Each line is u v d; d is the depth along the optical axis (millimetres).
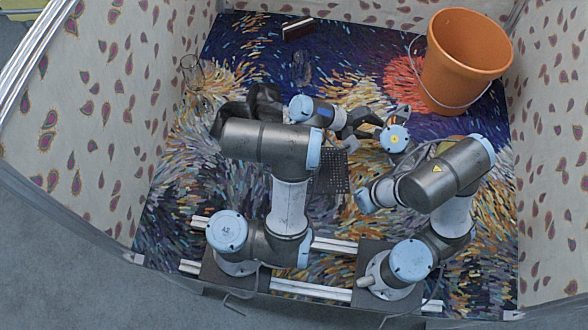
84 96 688
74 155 686
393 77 1244
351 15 1327
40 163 584
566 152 803
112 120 812
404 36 1330
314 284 925
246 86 1225
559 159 834
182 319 1561
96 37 685
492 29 1017
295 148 640
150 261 976
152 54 945
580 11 752
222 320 1563
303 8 1338
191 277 959
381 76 1245
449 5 1186
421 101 1202
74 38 615
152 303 1588
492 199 1051
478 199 1052
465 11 1027
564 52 833
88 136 726
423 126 1160
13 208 1772
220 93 1214
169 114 1128
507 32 1193
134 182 968
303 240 766
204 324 1554
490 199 1051
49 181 616
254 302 1600
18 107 506
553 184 849
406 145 808
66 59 606
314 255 987
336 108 904
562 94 841
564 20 829
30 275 1616
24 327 1498
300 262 768
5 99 445
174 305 1587
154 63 967
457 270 963
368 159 1109
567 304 660
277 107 1174
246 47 1301
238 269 902
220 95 1210
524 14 1079
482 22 1030
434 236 771
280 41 1313
